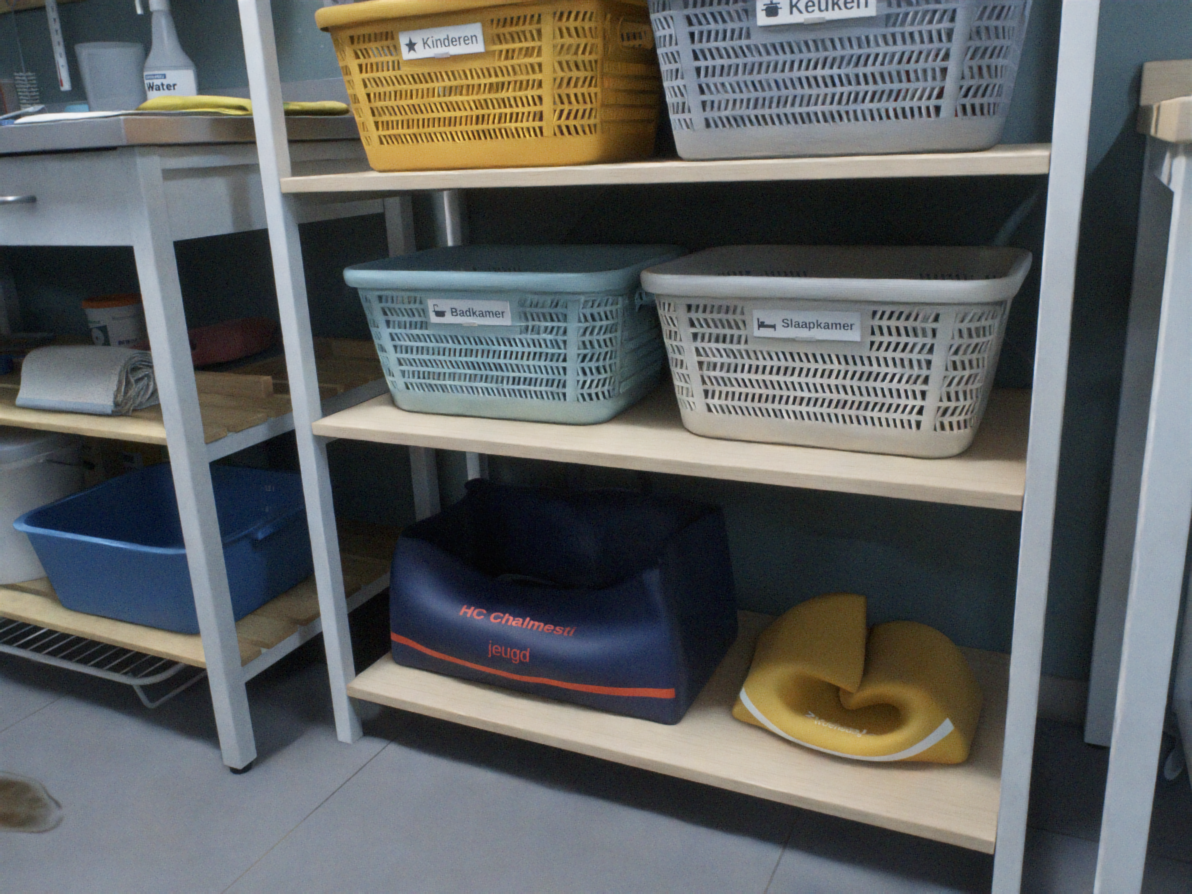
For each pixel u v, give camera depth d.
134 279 2.040
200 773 1.420
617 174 1.049
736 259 1.362
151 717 1.569
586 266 1.467
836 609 1.357
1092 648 1.411
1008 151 0.970
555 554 1.666
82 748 1.493
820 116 1.015
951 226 1.338
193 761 1.449
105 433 1.346
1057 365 0.913
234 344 1.647
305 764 1.431
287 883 1.198
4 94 1.792
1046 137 1.261
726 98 1.047
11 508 1.631
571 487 1.611
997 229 1.315
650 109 1.277
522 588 1.437
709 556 1.458
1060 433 0.929
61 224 1.258
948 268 1.248
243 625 1.490
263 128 1.230
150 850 1.266
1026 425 1.177
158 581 1.436
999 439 1.129
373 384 1.613
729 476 1.089
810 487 1.052
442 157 1.225
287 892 1.183
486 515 1.677
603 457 1.151
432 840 1.262
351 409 1.391
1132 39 1.193
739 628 1.559
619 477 1.670
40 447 1.633
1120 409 1.250
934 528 1.462
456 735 1.485
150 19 1.835
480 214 1.646
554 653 1.323
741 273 1.482
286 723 1.536
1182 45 1.173
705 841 1.238
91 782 1.410
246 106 1.345
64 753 1.482
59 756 1.475
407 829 1.284
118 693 1.644
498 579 1.459
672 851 1.224
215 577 1.332
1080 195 0.868
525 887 1.175
